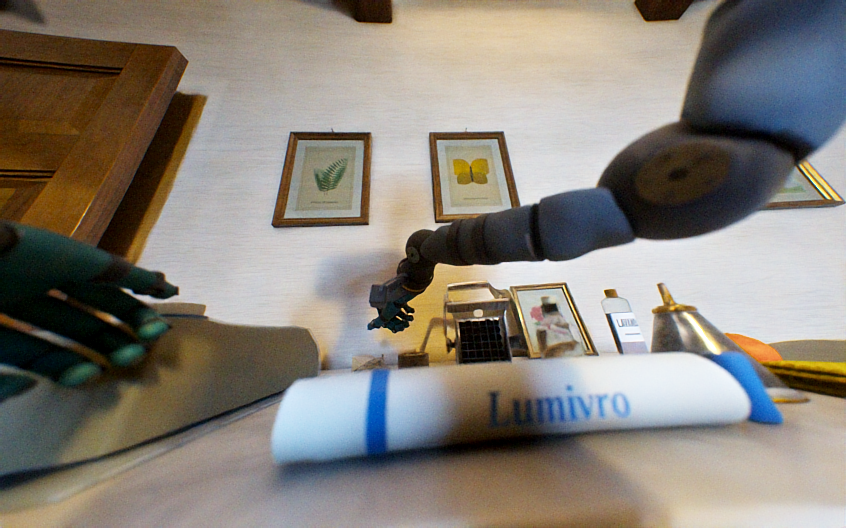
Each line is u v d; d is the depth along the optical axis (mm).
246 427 200
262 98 934
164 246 691
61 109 672
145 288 189
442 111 958
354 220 729
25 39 756
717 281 728
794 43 108
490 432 132
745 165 118
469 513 87
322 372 535
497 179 832
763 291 722
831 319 700
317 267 688
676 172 131
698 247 769
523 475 108
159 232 707
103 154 619
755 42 115
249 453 150
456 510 89
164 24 1057
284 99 939
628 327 502
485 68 1071
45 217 550
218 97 923
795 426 159
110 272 163
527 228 198
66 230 540
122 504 115
